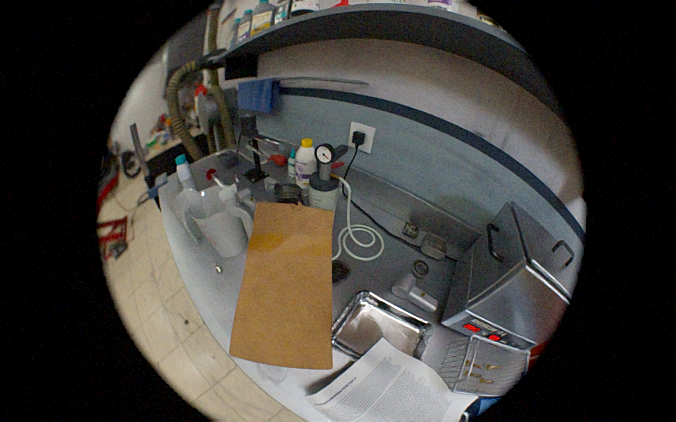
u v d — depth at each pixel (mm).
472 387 150
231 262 351
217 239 389
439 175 427
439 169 418
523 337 145
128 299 525
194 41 545
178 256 316
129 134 1810
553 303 89
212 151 1062
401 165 483
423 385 170
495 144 284
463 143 341
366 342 265
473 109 278
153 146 989
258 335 242
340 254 420
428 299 316
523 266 133
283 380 188
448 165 396
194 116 1398
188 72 415
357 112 469
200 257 336
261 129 780
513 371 131
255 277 331
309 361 213
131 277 698
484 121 276
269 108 581
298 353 226
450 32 130
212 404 331
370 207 571
